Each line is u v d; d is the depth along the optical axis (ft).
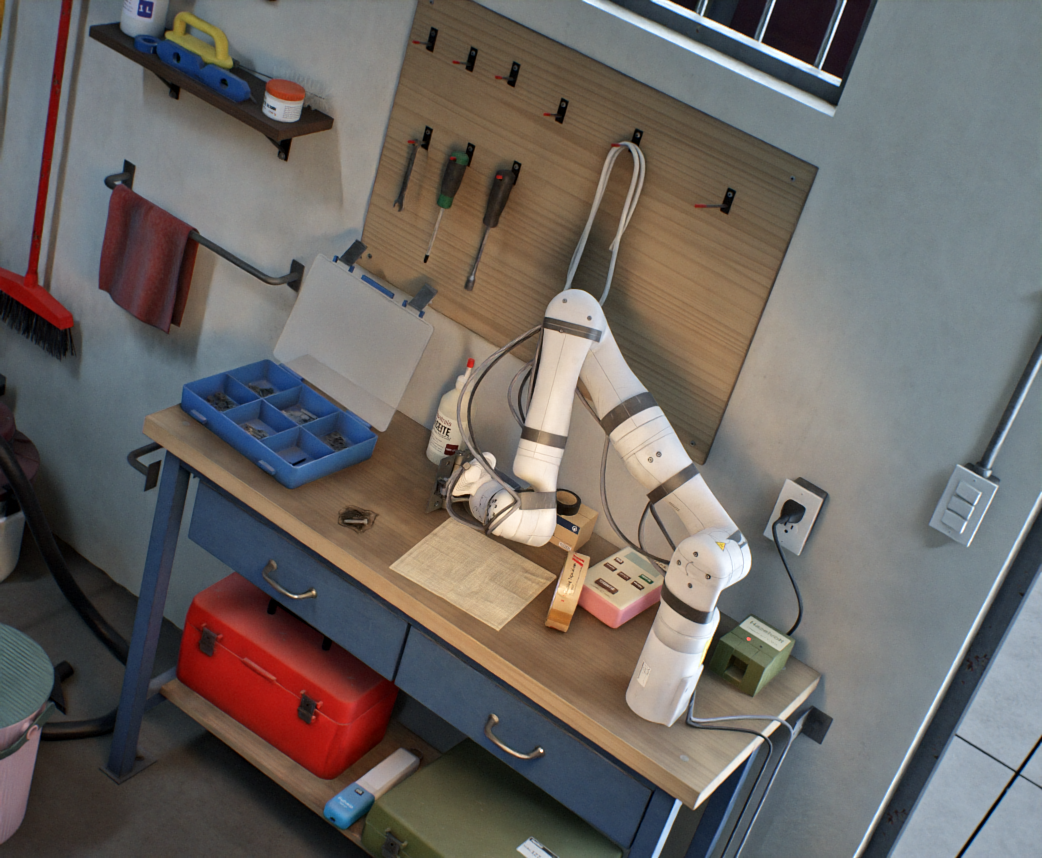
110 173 11.433
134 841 10.576
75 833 10.503
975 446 8.383
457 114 9.548
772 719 8.729
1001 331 8.130
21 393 12.714
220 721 10.680
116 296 11.302
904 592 8.856
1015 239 7.958
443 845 9.749
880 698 9.132
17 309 12.176
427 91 9.622
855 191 8.353
